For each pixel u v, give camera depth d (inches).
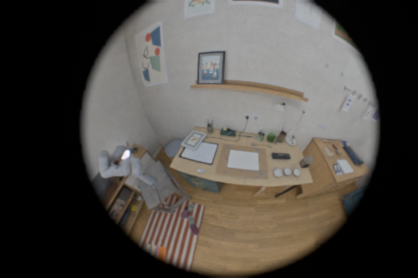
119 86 24.24
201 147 33.53
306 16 10.48
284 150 33.07
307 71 21.52
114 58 16.66
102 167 10.24
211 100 34.99
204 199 39.47
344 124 27.89
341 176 17.64
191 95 34.68
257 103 32.89
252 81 28.33
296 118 33.27
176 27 17.89
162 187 25.10
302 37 15.32
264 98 31.22
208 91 32.84
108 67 15.66
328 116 28.58
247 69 26.14
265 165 27.81
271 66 24.00
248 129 40.85
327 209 25.03
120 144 28.45
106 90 18.08
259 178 24.54
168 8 12.60
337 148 27.40
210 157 30.23
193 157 29.67
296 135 38.49
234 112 36.78
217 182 30.41
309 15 9.90
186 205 35.05
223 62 24.57
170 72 29.07
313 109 28.97
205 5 13.30
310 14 9.57
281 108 27.23
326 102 25.45
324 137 35.78
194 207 34.84
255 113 35.54
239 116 37.54
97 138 16.11
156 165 32.09
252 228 27.35
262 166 27.56
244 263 13.72
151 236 16.88
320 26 10.75
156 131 54.65
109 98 20.43
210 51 23.27
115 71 19.67
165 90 34.35
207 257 15.56
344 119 26.45
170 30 18.38
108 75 16.98
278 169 25.75
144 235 15.84
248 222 30.04
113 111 23.65
